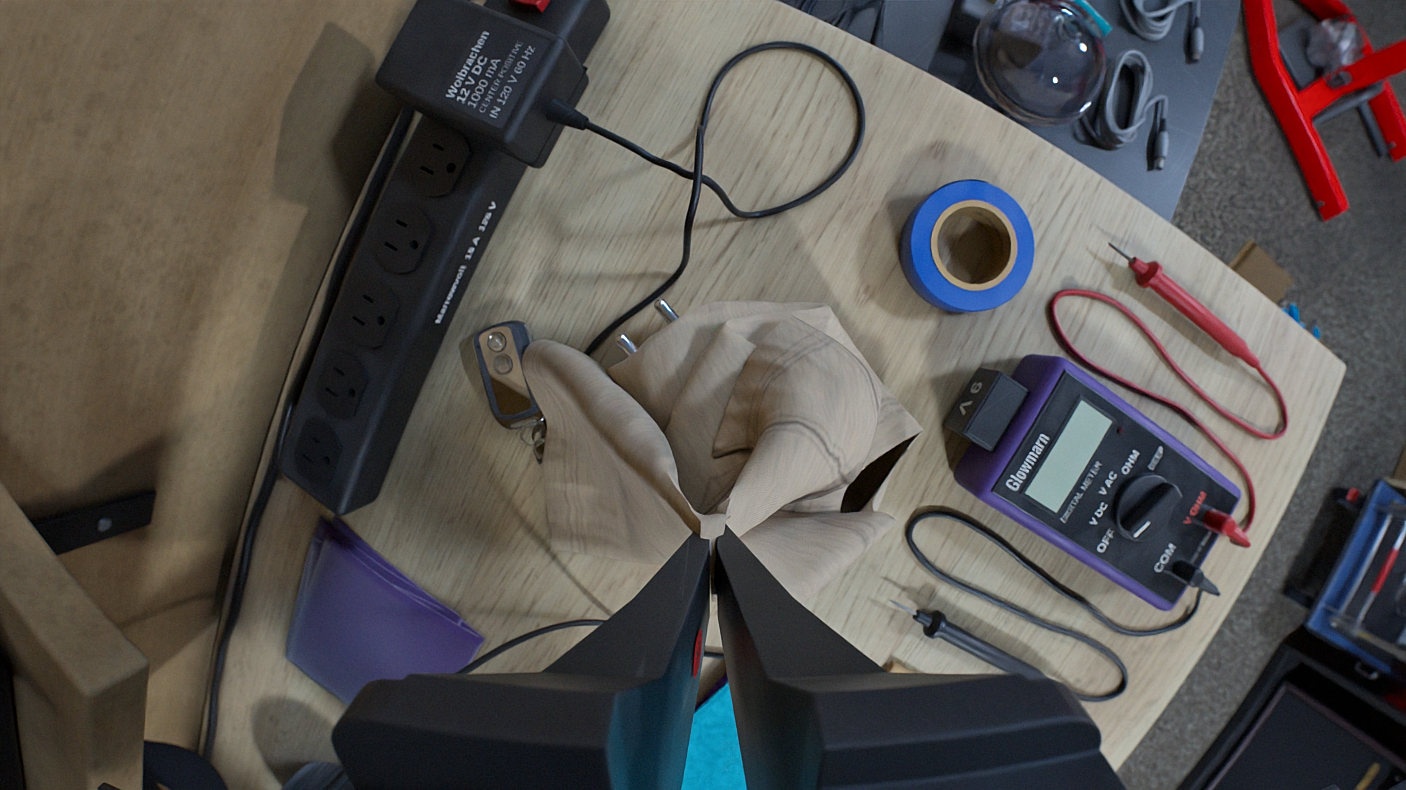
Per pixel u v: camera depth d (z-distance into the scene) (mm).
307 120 222
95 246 150
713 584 104
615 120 258
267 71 188
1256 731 958
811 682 53
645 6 254
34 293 132
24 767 80
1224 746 997
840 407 153
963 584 249
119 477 196
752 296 256
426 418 273
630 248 260
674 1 253
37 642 74
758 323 195
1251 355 222
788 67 249
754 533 141
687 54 254
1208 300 234
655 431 152
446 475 274
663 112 256
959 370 248
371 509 279
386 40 241
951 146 244
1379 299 955
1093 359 241
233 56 170
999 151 242
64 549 168
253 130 197
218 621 305
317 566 277
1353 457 978
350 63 228
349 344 238
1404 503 830
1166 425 238
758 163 253
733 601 85
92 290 155
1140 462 206
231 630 291
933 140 245
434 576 277
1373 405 966
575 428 250
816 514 192
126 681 83
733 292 256
